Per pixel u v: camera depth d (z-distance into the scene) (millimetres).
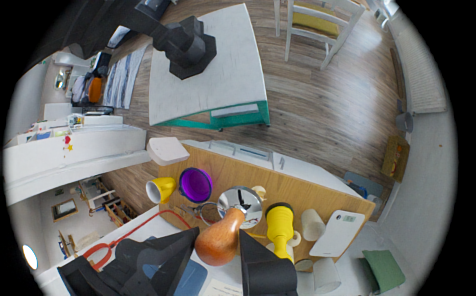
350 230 308
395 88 486
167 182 457
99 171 888
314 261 387
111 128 1133
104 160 939
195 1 970
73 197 1563
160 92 439
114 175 2162
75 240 852
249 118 937
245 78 340
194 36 276
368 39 449
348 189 440
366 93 710
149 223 546
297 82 949
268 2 750
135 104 1587
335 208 338
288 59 920
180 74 390
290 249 381
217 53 346
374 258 304
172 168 504
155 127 1507
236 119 967
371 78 632
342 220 317
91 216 1529
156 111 459
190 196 456
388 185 739
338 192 330
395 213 562
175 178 508
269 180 395
